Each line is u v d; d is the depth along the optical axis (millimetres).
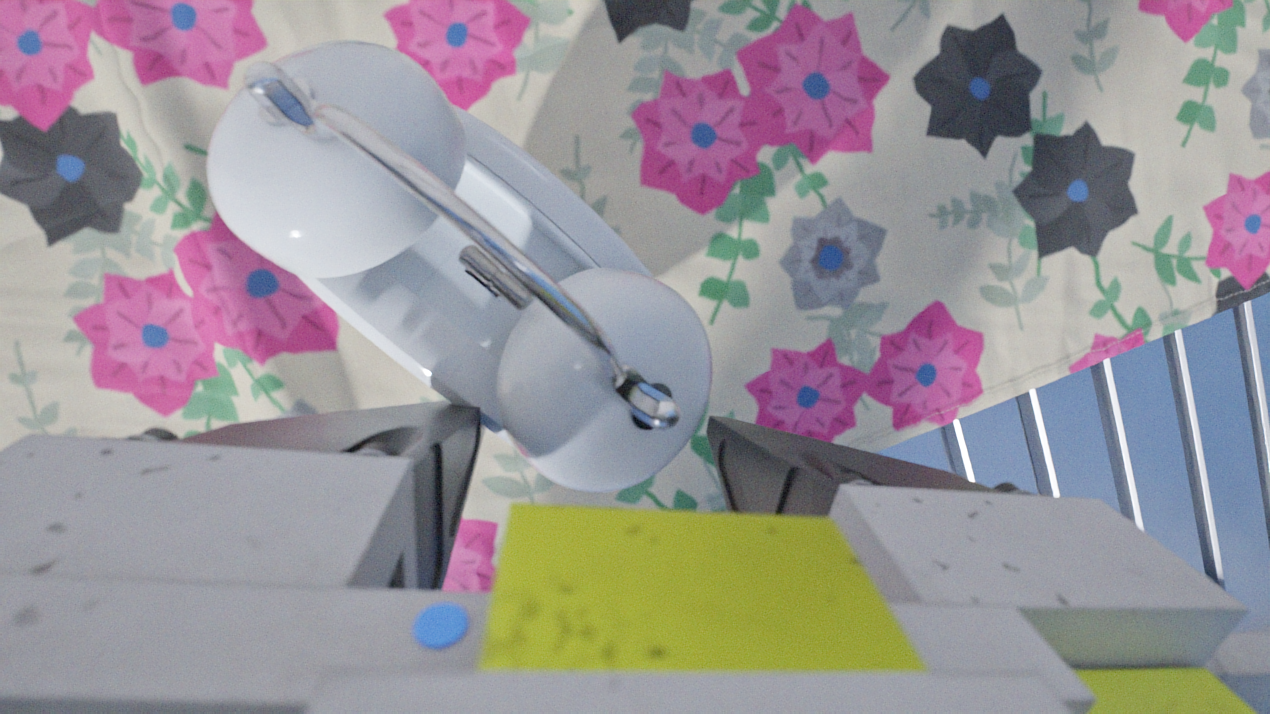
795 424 245
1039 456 266
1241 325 267
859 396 246
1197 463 273
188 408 219
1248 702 65
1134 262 251
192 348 215
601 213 224
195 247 202
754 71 222
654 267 229
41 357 211
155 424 218
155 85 197
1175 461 268
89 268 208
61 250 206
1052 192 242
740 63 221
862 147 231
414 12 207
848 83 227
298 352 216
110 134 201
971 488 82
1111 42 235
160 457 57
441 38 209
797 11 221
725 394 240
